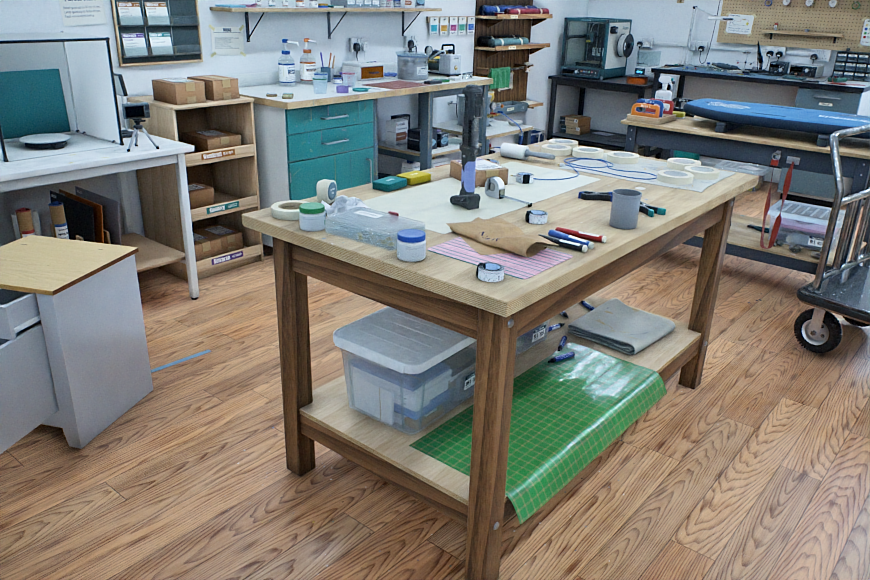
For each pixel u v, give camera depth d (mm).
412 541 2085
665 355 2662
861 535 2164
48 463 2370
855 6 5557
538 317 1772
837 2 5624
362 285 1904
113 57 3633
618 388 2426
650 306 3710
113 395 2576
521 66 6154
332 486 2303
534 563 2019
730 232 4108
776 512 2250
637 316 2904
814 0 5718
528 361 2588
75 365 2369
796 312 3693
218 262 3910
